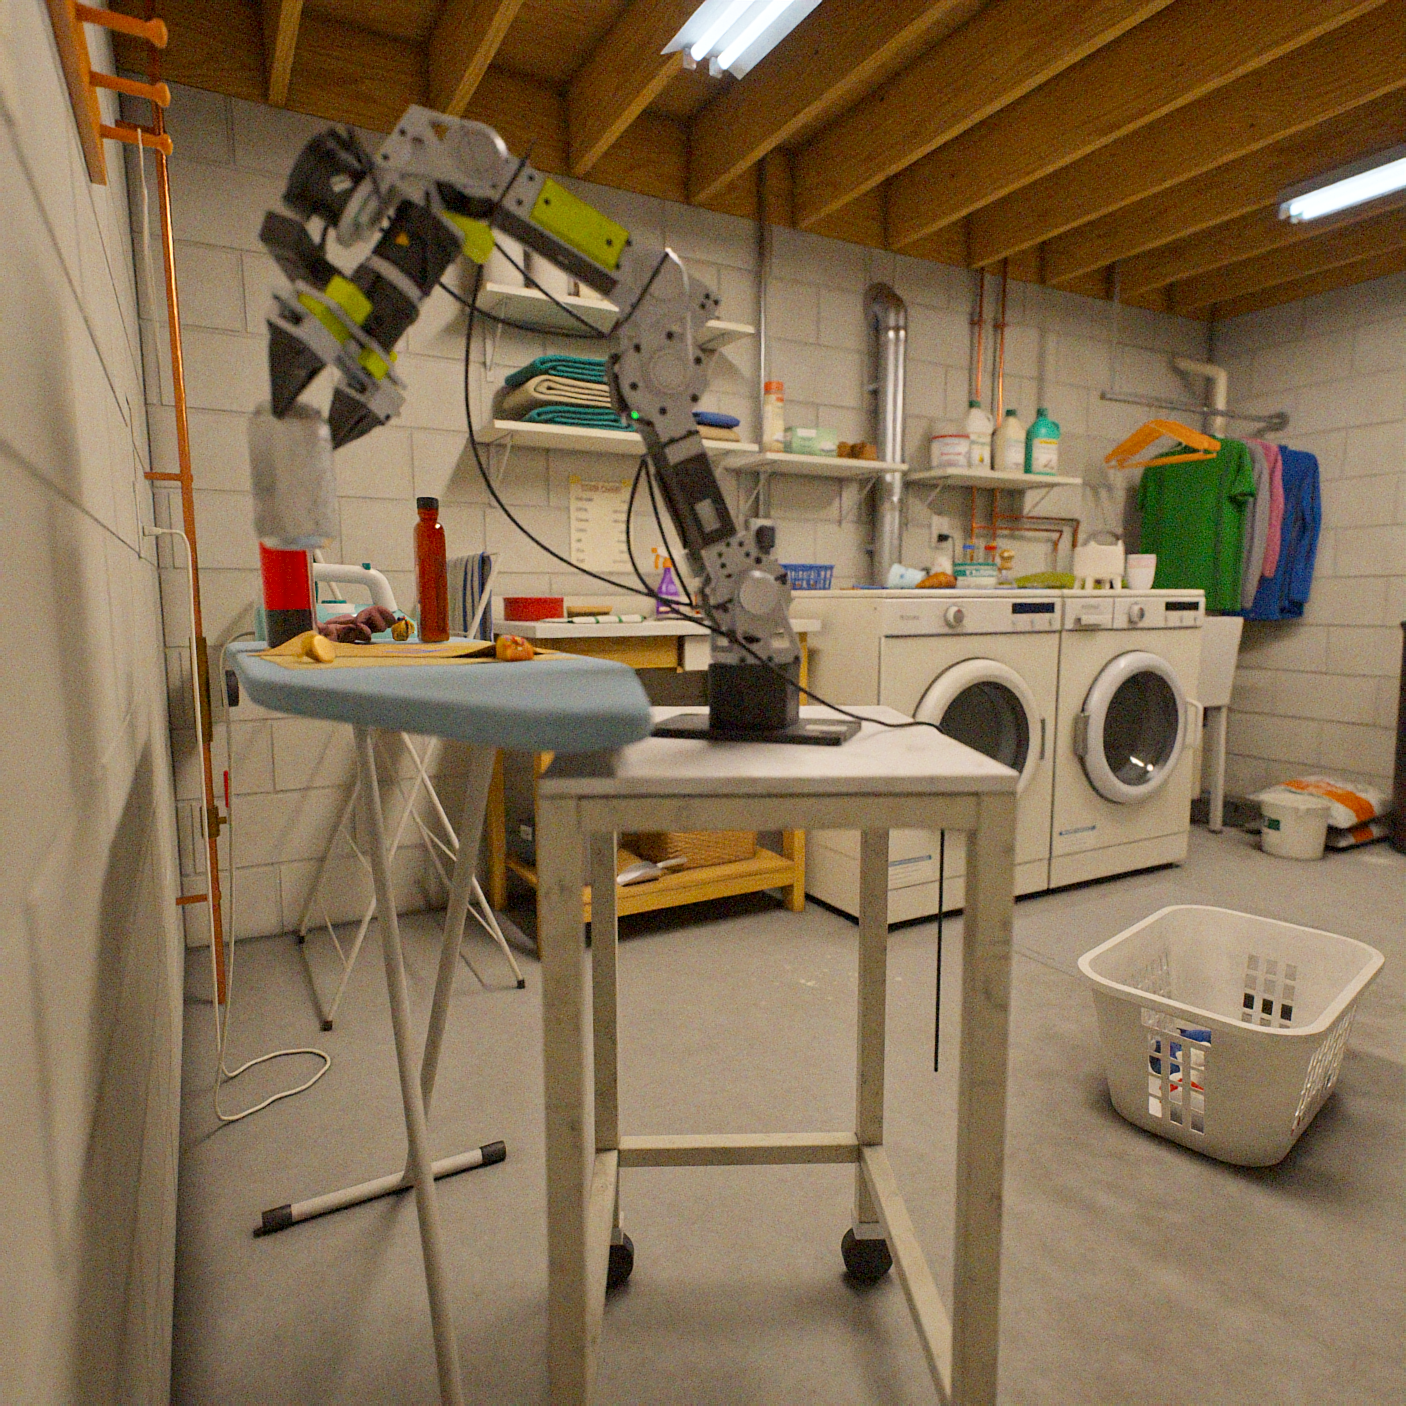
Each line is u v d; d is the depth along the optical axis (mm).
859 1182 1257
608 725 590
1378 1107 1718
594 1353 910
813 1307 1233
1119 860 3038
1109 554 2936
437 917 2719
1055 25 2182
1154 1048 1884
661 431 871
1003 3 2310
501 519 2760
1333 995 1827
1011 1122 1661
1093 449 3977
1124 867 3055
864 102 2782
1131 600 2918
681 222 2943
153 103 1913
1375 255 3682
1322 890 2966
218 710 2449
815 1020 2056
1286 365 3992
